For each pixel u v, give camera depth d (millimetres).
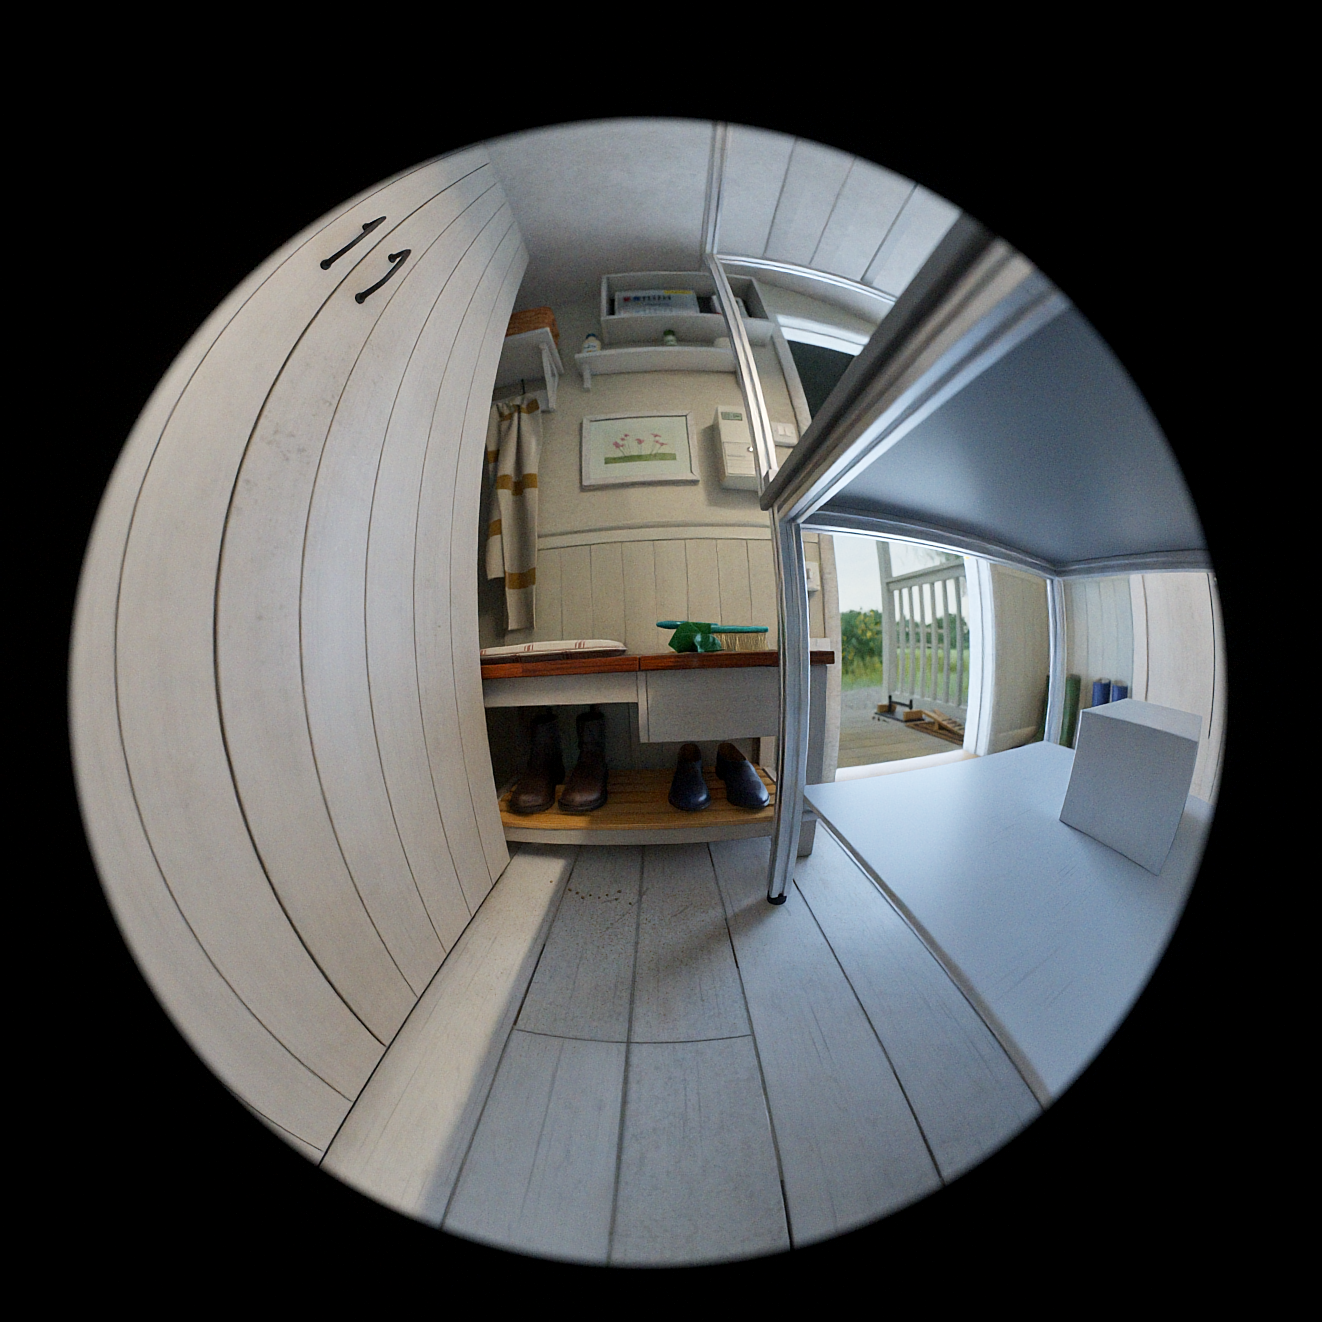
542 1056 257
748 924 505
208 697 117
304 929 166
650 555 977
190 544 79
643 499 963
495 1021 301
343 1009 160
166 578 62
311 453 184
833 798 486
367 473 277
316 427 175
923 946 344
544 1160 103
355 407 217
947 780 466
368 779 314
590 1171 96
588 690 664
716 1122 162
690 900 588
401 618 387
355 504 272
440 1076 186
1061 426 86
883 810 419
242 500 121
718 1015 325
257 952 100
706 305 820
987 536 427
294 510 187
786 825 522
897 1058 176
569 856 756
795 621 489
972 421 164
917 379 122
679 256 631
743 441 833
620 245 540
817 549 957
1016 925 140
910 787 473
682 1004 351
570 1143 133
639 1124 166
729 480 885
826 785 539
